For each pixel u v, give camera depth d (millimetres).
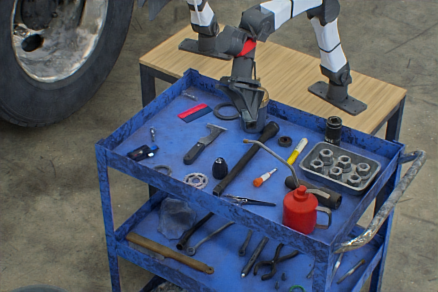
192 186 2047
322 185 2136
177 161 2216
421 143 3637
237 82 2111
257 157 2231
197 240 2462
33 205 3304
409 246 3117
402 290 2938
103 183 2253
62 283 2964
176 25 4494
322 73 2468
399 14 4596
